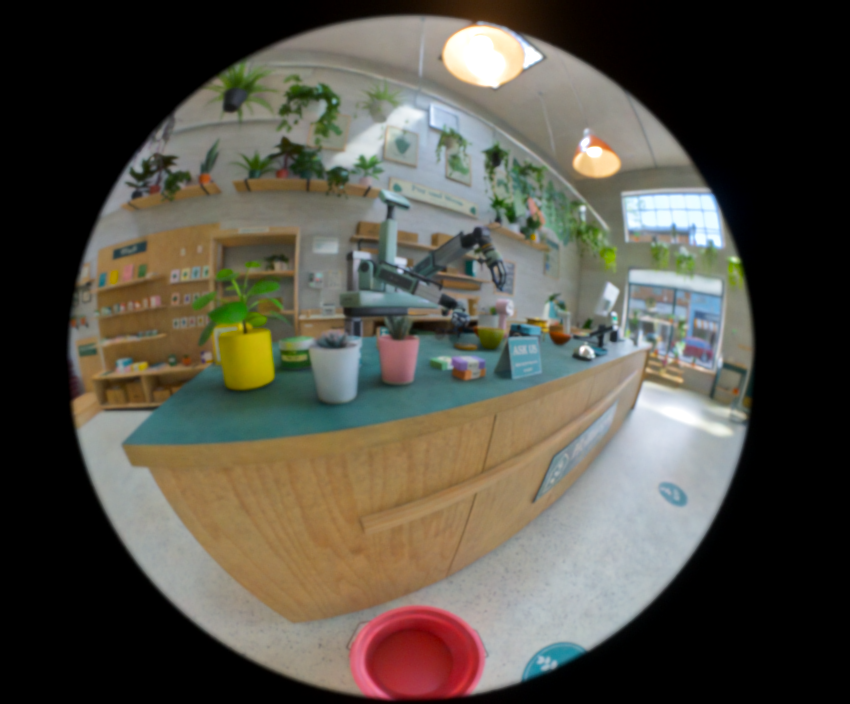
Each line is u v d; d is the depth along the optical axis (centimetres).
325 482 27.7
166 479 16.1
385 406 30.8
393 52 130.2
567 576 52.2
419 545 42.8
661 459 103.8
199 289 167.4
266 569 25.8
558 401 53.8
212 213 151.9
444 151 248.5
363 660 21.4
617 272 387.6
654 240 274.8
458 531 48.8
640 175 243.4
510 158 301.9
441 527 44.2
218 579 40.4
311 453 23.1
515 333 81.9
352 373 30.8
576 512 86.6
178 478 17.1
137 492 54.4
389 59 145.0
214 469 19.8
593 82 95.8
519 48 30.0
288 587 29.1
